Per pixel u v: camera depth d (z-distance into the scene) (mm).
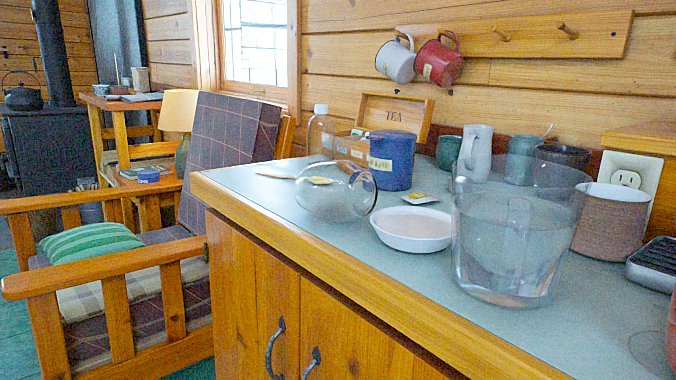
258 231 655
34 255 1540
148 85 2333
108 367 1157
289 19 1451
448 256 516
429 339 408
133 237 1504
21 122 2756
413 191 776
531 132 885
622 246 503
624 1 727
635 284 465
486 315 396
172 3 2295
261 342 751
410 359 455
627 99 746
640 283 459
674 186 541
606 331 380
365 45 1218
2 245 2525
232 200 712
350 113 1317
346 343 544
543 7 827
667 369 335
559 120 838
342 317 542
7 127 2780
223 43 2138
